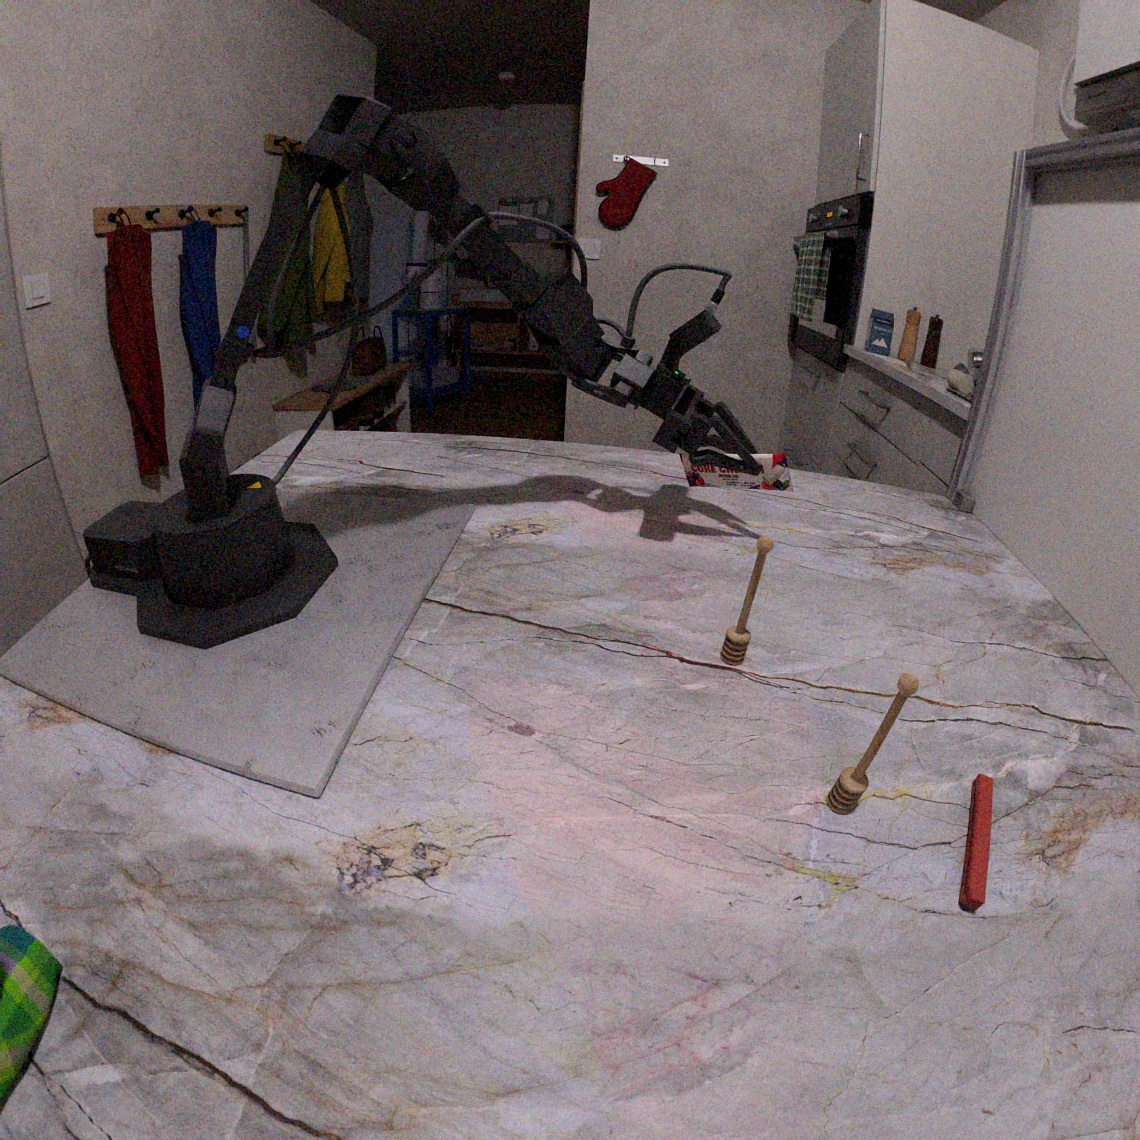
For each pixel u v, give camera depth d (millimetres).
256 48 1234
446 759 328
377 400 2581
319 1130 132
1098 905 200
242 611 408
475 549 550
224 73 1159
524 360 4483
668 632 451
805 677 407
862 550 600
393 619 430
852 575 548
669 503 671
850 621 475
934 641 451
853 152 1279
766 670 414
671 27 1387
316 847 261
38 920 170
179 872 227
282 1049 161
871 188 1210
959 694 387
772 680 404
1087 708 359
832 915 236
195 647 376
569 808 303
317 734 321
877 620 478
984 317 1333
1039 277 520
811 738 352
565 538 579
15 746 262
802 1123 142
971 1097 132
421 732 345
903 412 1150
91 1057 124
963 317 1353
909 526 674
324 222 2008
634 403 566
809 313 1624
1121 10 343
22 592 988
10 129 580
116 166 939
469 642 427
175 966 180
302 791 288
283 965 198
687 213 1827
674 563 547
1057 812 270
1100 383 435
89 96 738
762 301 1973
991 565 595
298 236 391
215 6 956
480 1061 173
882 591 523
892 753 336
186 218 1291
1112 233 361
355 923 226
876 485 801
